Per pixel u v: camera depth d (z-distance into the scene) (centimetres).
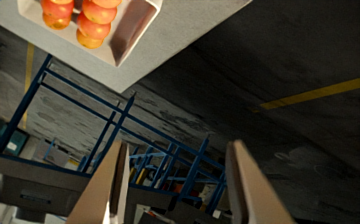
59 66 508.9
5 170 412.9
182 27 73.3
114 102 550.7
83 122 803.0
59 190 427.8
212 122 443.6
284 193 602.3
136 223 546.2
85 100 617.7
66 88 601.8
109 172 11.4
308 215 675.5
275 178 543.1
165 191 462.6
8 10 104.8
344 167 390.1
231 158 12.4
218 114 411.7
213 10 63.9
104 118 527.8
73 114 772.4
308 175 466.5
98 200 10.2
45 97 744.3
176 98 423.5
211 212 560.6
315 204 581.9
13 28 117.2
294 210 686.9
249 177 11.3
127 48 87.1
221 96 364.8
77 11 85.7
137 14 75.4
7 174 413.2
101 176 11.2
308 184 501.2
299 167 453.8
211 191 623.6
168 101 444.2
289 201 638.2
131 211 450.3
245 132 425.7
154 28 78.5
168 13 70.9
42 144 1495.4
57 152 1513.1
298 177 492.1
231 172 12.1
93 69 119.4
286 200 640.9
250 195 10.5
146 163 621.2
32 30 111.3
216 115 417.1
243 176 11.3
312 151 389.3
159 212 627.6
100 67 114.8
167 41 81.2
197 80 355.6
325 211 595.4
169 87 402.6
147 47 88.1
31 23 106.3
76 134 1007.6
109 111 613.0
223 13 63.4
